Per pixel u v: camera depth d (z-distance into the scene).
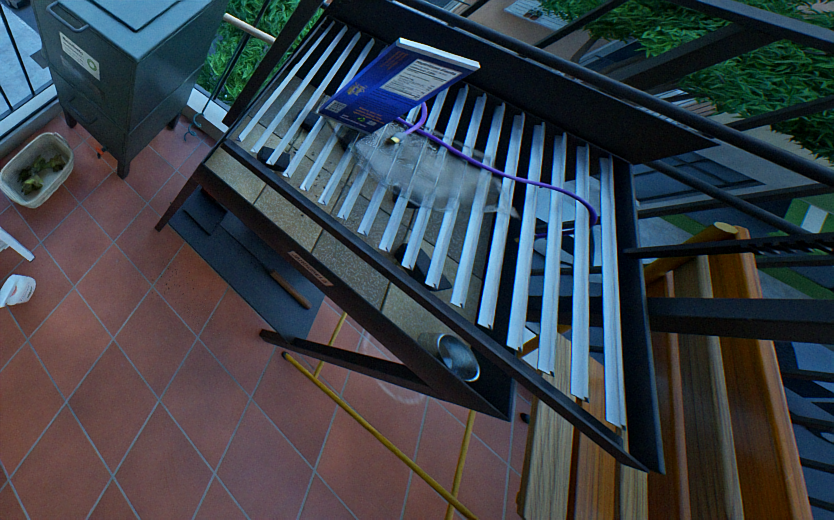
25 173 1.196
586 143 0.457
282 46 0.473
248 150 0.635
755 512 0.273
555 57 0.303
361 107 0.425
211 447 0.814
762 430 0.291
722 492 0.298
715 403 0.335
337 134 0.455
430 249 0.530
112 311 0.984
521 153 0.529
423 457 0.814
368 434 0.836
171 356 0.922
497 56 0.479
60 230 1.125
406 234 0.547
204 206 0.986
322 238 0.537
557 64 0.302
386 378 0.524
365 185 0.597
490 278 0.355
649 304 0.341
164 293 1.018
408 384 0.484
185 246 1.105
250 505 0.757
